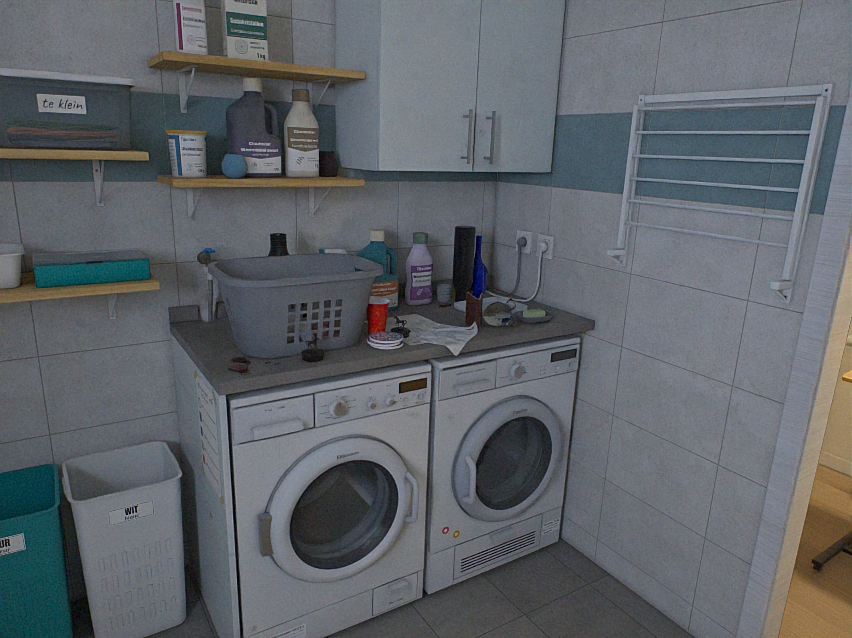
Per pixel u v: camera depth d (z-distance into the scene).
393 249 2.355
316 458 1.682
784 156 1.568
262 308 1.605
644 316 1.993
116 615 1.828
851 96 1.417
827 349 1.541
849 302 1.541
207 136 1.903
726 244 1.728
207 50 1.730
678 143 1.816
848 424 3.001
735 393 1.759
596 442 2.238
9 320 1.747
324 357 1.703
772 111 1.580
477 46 1.965
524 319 2.099
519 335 1.994
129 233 1.855
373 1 1.798
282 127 2.018
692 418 1.888
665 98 1.823
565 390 2.210
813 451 1.647
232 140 1.812
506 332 1.995
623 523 2.175
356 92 1.954
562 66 2.162
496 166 2.121
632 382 2.066
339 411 1.696
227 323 1.989
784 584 1.767
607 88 2.009
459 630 1.971
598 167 2.079
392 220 2.321
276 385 1.581
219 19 1.840
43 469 1.857
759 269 1.657
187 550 2.212
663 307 1.928
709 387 1.826
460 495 2.020
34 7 1.603
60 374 1.851
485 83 2.015
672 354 1.921
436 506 2.014
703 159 1.724
